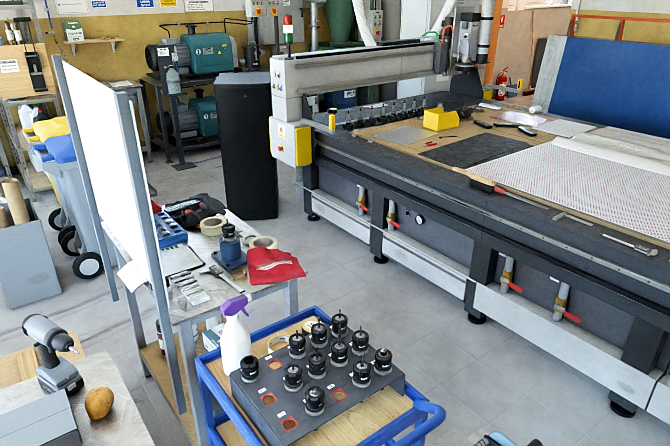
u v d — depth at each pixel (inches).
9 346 109.21
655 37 222.38
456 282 116.58
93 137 68.76
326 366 54.66
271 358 55.80
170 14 218.81
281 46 252.89
